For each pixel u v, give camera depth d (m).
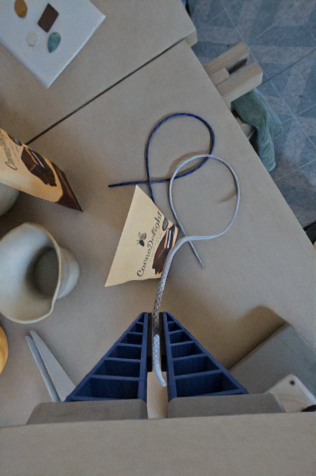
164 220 0.237
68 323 0.385
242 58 0.393
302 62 1.164
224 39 1.266
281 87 1.175
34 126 0.439
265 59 1.206
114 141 0.398
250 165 0.343
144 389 0.073
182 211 0.360
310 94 1.141
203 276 0.344
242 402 0.062
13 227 0.428
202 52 1.288
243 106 0.494
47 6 0.450
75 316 0.384
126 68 0.406
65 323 0.387
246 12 1.252
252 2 1.250
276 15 1.215
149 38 0.401
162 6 0.401
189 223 0.356
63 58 0.438
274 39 1.206
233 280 0.334
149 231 0.212
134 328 0.113
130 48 0.408
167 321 0.125
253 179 0.341
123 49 0.411
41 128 0.435
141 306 0.360
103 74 0.415
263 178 0.338
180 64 0.383
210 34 1.287
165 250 0.277
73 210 0.403
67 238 0.401
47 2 0.455
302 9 1.190
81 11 0.437
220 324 0.332
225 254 0.339
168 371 0.080
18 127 0.447
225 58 0.393
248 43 1.234
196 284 0.345
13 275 0.371
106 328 0.370
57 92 0.434
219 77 0.393
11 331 0.409
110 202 0.389
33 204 0.423
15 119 0.451
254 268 0.329
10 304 0.351
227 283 0.335
